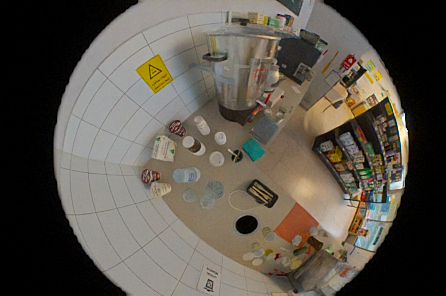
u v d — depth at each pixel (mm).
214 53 177
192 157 508
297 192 1249
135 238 130
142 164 467
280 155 1422
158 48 142
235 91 305
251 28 102
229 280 174
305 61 446
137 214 219
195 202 441
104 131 157
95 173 122
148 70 183
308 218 392
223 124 563
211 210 431
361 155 547
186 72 322
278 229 389
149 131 388
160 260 127
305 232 363
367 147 421
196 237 369
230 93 321
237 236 387
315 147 1333
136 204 251
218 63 207
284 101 630
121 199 194
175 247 227
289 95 655
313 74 877
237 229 413
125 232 114
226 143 529
